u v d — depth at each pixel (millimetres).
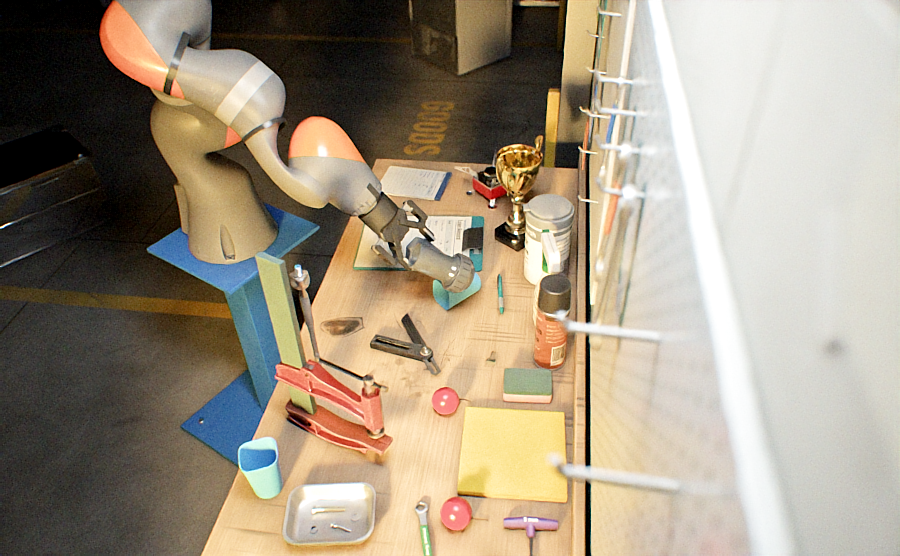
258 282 1993
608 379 887
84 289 2925
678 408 442
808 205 284
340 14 5351
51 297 2891
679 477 424
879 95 229
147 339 2685
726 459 325
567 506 1202
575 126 2268
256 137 1308
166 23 1235
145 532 2063
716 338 364
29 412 2424
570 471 436
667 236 527
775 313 315
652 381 548
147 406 2431
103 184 3558
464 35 4277
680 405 436
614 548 708
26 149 3146
